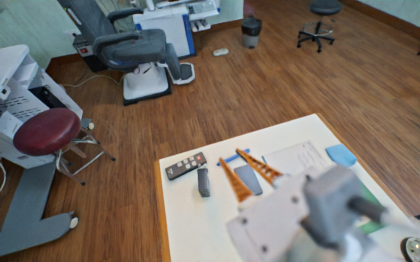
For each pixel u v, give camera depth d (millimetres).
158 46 1703
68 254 1186
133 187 1429
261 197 600
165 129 1764
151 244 1183
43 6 2141
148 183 1440
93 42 1543
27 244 1142
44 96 1402
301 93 1931
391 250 493
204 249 523
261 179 637
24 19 2177
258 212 194
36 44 2349
